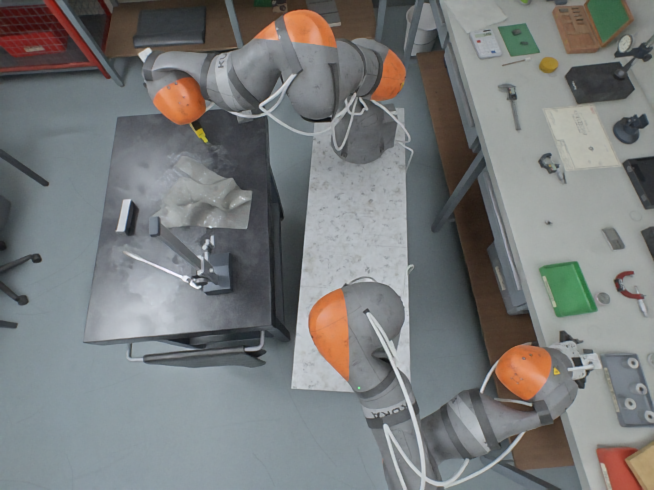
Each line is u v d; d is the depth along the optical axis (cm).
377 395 82.1
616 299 114.5
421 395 188.0
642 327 111.3
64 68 258.2
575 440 100.6
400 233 134.7
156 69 86.8
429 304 205.1
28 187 235.9
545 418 80.8
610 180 130.1
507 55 152.4
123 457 179.4
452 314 202.9
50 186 236.0
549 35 156.2
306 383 116.1
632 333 110.7
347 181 143.1
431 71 242.0
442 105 231.6
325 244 133.4
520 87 146.1
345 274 129.2
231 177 132.4
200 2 268.7
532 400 84.2
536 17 160.2
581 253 120.2
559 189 129.0
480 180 146.0
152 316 114.2
